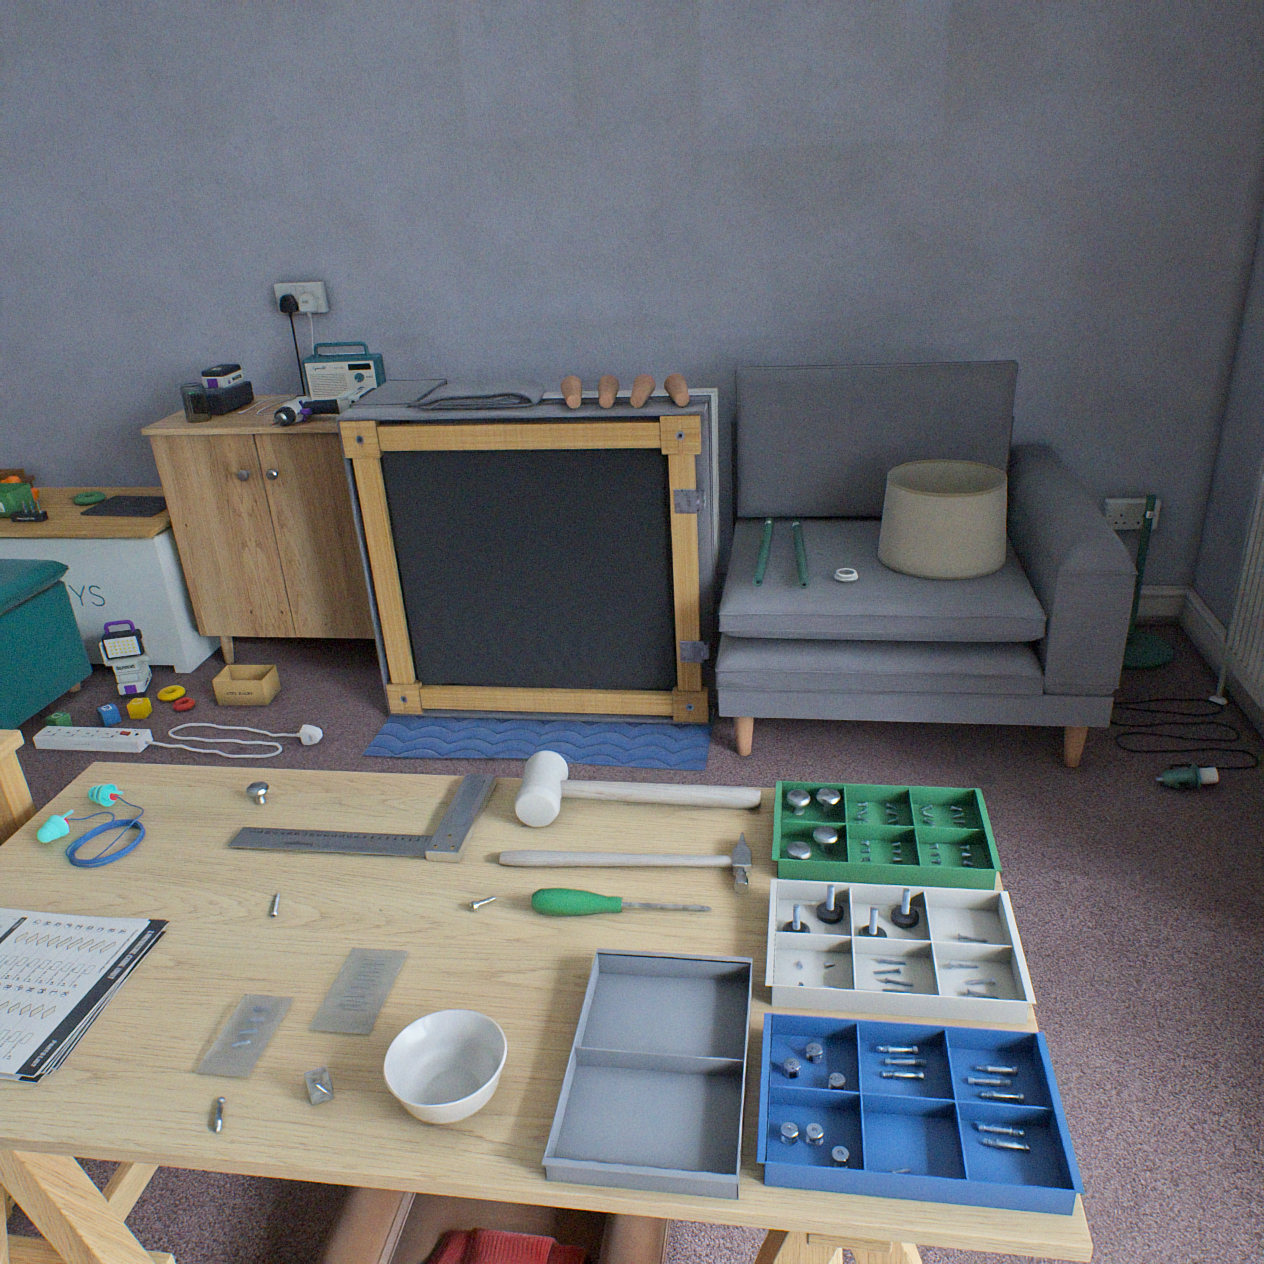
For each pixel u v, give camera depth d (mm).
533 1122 927
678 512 2501
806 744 2651
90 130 3007
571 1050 962
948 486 2616
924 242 2810
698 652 2655
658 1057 959
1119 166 2666
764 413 2722
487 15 2730
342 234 3028
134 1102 970
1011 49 2592
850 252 2847
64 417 3414
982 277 2826
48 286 3229
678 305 2975
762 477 2796
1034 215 2743
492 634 2750
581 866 1247
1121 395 2903
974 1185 823
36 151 3056
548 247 2959
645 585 2624
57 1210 1100
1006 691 2389
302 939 1158
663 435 2425
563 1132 913
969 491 2595
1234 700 2732
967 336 2896
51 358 3331
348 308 3119
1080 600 2272
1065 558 2252
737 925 1140
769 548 2688
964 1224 820
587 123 2806
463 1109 901
